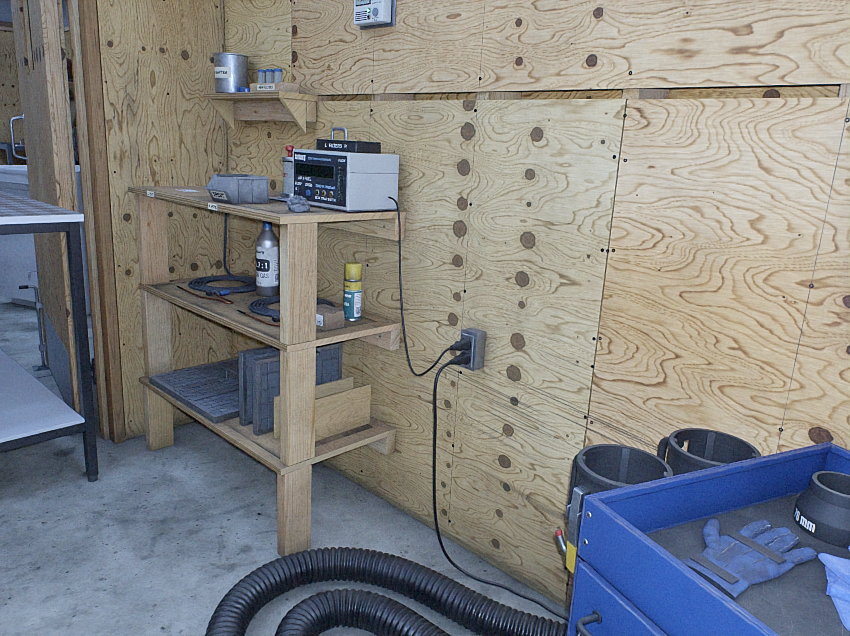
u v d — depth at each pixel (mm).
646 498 1002
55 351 2843
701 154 1288
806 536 1029
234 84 2250
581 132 1464
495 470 1786
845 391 1172
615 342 1477
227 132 2504
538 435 1667
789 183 1188
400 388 2013
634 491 973
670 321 1380
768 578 905
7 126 7366
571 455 1605
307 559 1710
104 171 2224
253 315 1956
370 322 1950
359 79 1945
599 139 1436
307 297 1698
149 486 2173
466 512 1888
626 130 1389
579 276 1519
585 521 948
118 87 2200
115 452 2388
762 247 1235
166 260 2299
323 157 1783
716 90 1397
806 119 1155
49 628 1538
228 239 2604
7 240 4076
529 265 1612
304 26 2090
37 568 1743
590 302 1508
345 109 2009
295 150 1871
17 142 7465
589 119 1446
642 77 1349
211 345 2648
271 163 2328
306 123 2154
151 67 2262
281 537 1828
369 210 1804
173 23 2283
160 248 2275
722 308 1302
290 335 1685
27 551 1810
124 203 2292
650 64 1334
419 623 1499
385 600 1563
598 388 1524
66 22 10418
